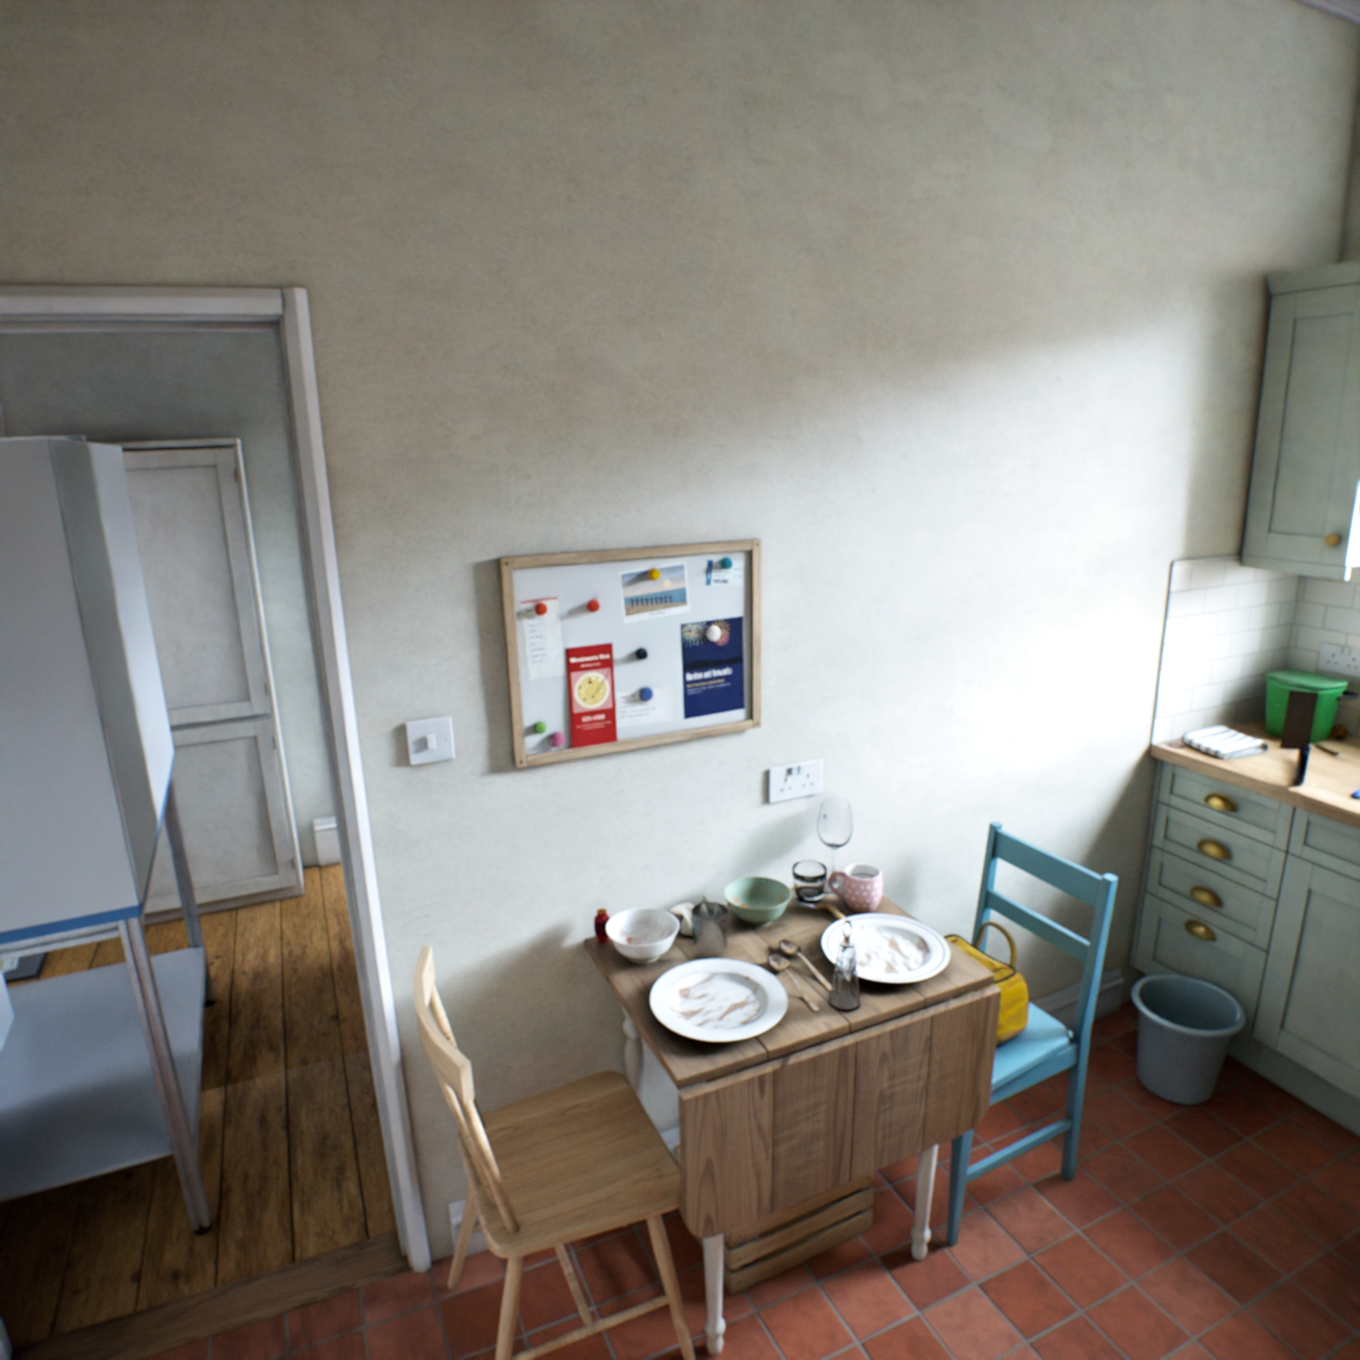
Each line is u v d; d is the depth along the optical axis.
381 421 1.539
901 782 2.220
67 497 1.651
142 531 3.146
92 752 1.715
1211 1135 2.276
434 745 1.696
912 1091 1.707
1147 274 2.172
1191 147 2.139
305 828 3.917
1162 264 2.185
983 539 2.148
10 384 3.108
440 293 1.529
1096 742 2.487
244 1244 2.027
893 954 1.828
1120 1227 2.015
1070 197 2.023
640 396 1.719
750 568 1.892
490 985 1.882
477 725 1.739
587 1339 1.797
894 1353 1.747
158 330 1.417
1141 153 2.079
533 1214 1.580
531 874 1.861
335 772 1.681
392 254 1.484
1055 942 2.087
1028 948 2.574
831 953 1.813
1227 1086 2.451
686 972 1.764
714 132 1.656
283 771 3.555
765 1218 1.871
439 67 1.444
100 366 3.211
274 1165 2.267
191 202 1.349
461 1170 1.960
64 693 1.671
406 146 1.453
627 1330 1.815
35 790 1.685
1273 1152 2.205
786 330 1.811
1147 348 2.228
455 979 1.845
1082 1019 2.017
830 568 1.988
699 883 2.041
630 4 1.540
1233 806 2.398
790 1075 1.563
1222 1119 2.328
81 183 1.284
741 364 1.788
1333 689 2.484
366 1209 2.129
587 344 1.654
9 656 1.617
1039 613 2.281
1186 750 2.515
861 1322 1.817
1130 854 2.670
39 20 1.215
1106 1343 1.743
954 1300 1.858
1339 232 2.435
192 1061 2.324
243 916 3.533
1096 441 2.227
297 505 1.551
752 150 1.693
